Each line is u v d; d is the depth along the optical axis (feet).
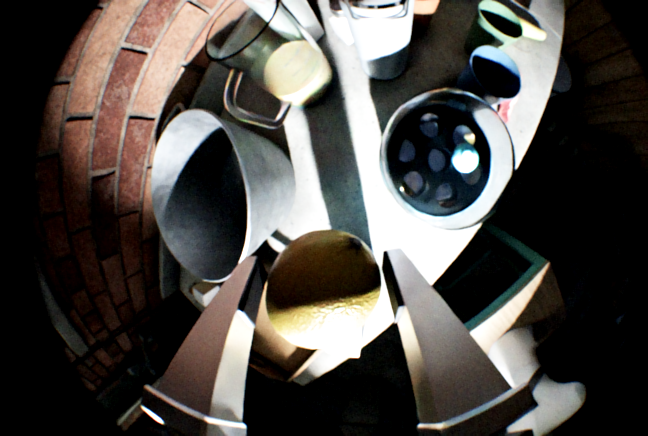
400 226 1.192
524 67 0.822
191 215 1.079
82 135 0.277
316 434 8.184
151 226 1.161
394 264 0.282
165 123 0.774
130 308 1.021
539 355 4.158
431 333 0.179
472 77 0.645
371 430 3.201
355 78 1.070
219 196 1.337
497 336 1.350
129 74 0.420
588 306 3.387
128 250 0.938
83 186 0.384
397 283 0.255
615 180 1.850
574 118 2.309
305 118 1.167
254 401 8.041
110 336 0.624
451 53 0.928
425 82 1.004
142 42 0.364
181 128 0.780
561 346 3.885
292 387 6.398
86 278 0.435
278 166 1.006
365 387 4.963
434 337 0.174
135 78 0.476
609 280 2.311
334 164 1.191
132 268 1.019
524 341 1.122
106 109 0.387
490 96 0.643
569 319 3.683
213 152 1.153
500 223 3.822
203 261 0.938
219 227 1.227
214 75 0.956
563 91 1.458
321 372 1.605
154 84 0.632
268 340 1.585
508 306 1.283
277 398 7.094
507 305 1.283
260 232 0.838
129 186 0.802
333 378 5.702
